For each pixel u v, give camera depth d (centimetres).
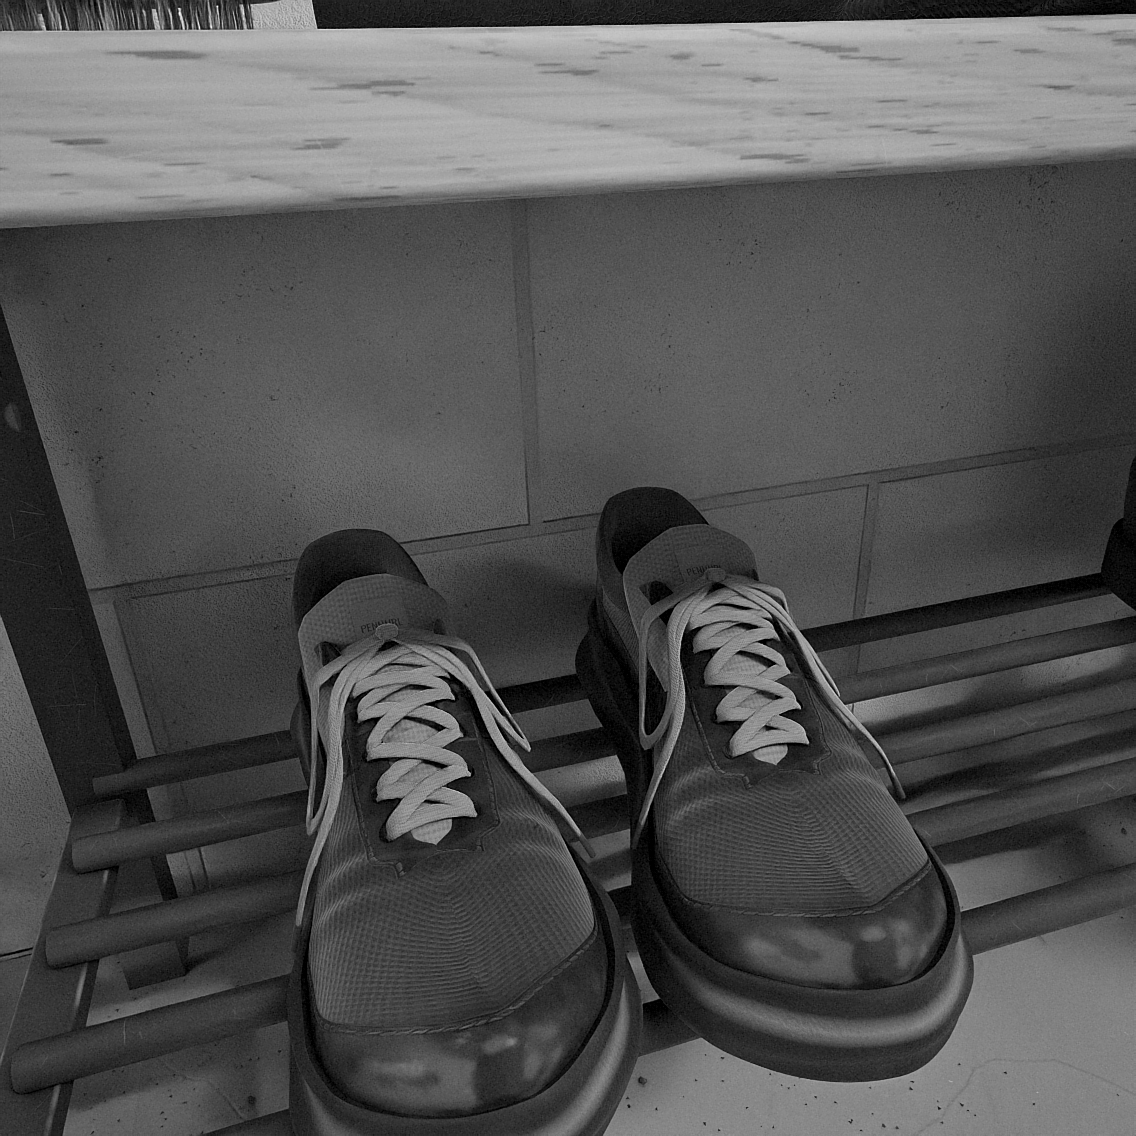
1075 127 19.5
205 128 15.0
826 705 37.2
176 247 41.6
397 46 15.3
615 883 57.5
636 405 51.3
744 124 17.4
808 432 55.3
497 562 52.8
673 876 32.7
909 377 55.8
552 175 16.8
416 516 50.3
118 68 14.3
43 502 40.4
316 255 43.4
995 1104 43.9
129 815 47.4
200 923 37.8
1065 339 58.0
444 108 15.9
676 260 48.6
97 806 46.2
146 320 42.5
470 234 45.1
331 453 47.5
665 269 48.6
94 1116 45.2
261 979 52.1
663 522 50.7
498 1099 24.6
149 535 46.5
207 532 47.3
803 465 56.2
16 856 51.6
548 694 51.7
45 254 40.3
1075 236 55.1
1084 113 19.4
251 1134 29.1
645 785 38.8
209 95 14.8
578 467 51.9
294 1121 27.8
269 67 14.9
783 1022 27.8
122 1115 45.2
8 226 15.0
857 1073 27.9
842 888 28.9
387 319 45.6
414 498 49.8
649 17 18.8
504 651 55.4
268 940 54.6
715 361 51.6
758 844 31.3
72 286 41.1
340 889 30.7
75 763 45.4
